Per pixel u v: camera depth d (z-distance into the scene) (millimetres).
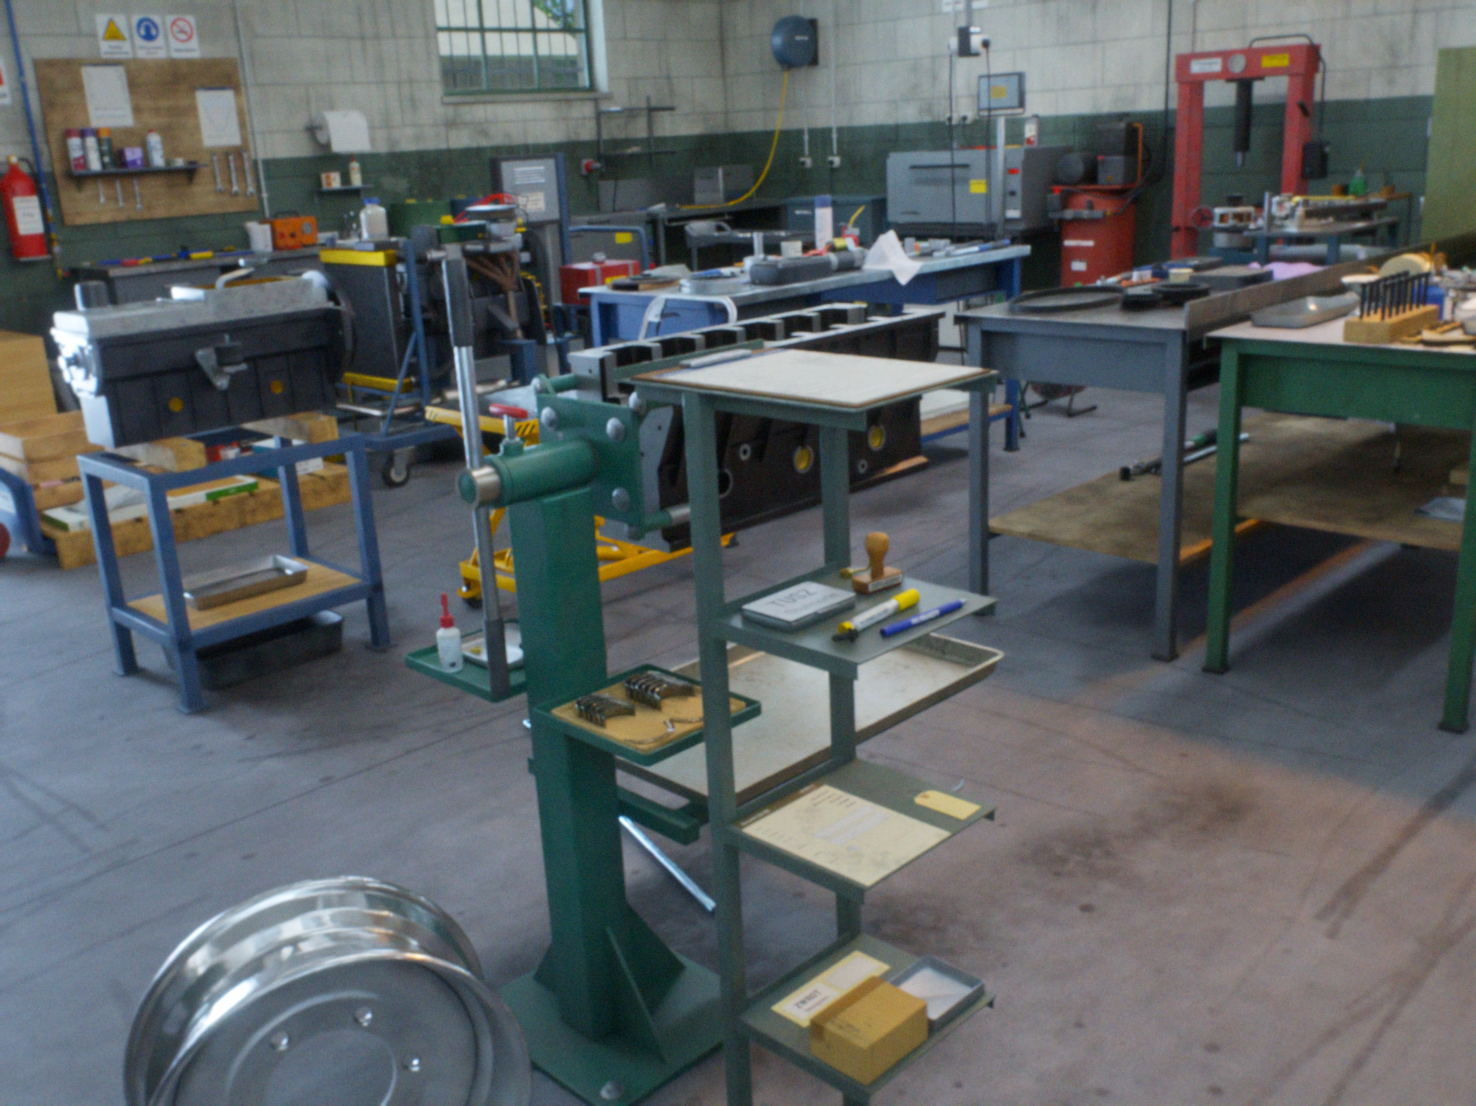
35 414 6447
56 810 3058
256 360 3673
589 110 9145
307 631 3833
